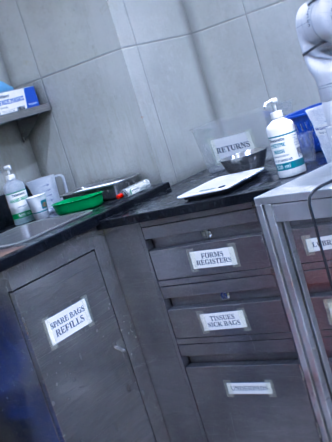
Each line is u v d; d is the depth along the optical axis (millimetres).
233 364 2100
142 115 2447
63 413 1996
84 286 2119
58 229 2112
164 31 2604
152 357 2253
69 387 2025
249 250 1947
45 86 2637
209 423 2204
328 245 1817
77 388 2046
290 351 2008
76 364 2056
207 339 2115
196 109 2690
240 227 1978
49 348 1989
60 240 2050
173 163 2541
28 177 2731
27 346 1957
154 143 2476
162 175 2486
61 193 2748
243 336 2042
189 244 2060
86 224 2136
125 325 2230
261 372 2044
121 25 2427
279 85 2598
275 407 2053
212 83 2741
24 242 2060
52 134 2686
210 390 2164
